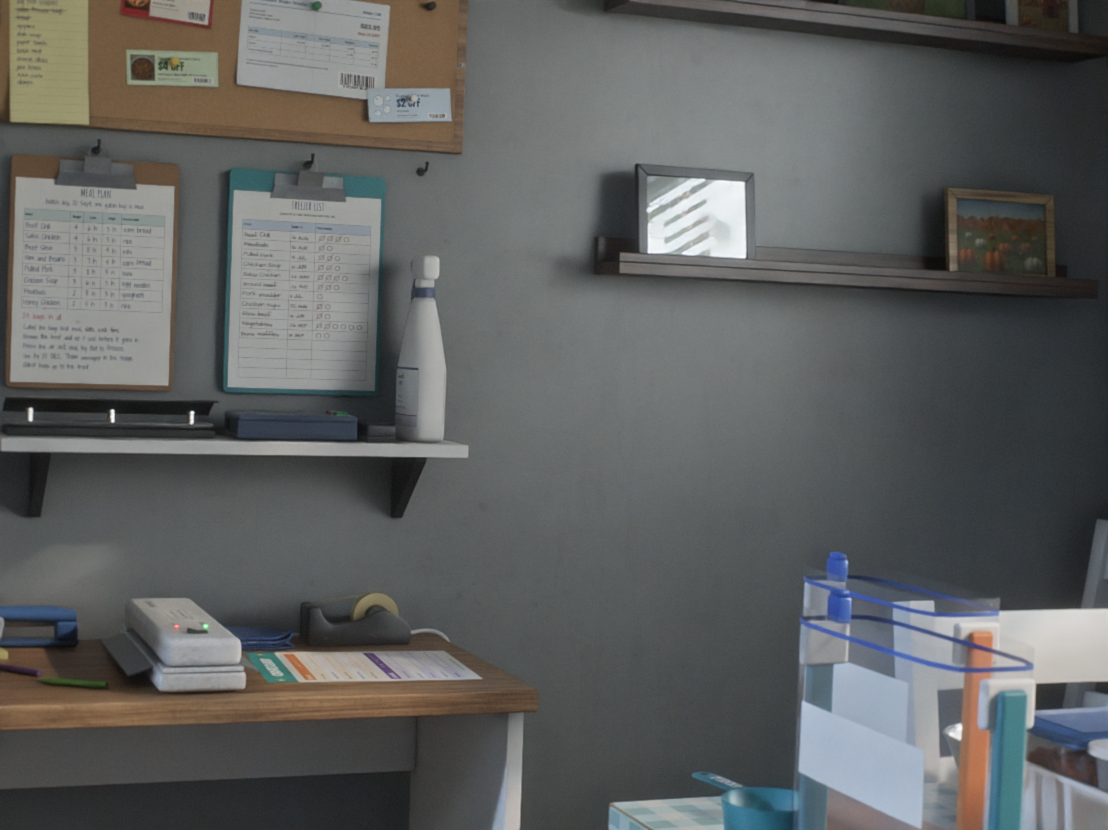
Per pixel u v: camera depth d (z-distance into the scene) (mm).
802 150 2978
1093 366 3201
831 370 3018
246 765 2662
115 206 2587
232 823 2705
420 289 2675
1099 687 3242
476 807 2492
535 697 2363
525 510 2842
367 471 2750
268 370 2677
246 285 2659
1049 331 3165
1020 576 3170
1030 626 2113
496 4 2783
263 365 2674
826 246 3003
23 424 2499
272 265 2671
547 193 2828
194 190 2638
